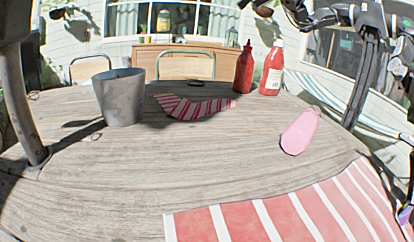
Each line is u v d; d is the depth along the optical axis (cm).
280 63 47.1
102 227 10.6
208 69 95.6
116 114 24.1
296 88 279.4
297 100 54.4
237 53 192.3
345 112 47.2
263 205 15.4
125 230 11.2
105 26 165.1
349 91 165.3
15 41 5.7
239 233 12.6
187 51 86.2
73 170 15.4
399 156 86.5
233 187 17.9
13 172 9.6
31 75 66.2
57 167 14.8
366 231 10.0
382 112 114.4
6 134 14.6
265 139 28.0
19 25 5.1
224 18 213.5
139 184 16.5
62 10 100.5
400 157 84.7
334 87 192.0
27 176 10.9
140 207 13.9
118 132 24.7
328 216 13.5
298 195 16.6
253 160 22.6
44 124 22.4
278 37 233.3
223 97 45.4
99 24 155.8
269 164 22.1
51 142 18.5
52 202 10.3
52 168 14.3
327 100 169.1
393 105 96.6
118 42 180.4
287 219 13.8
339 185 17.8
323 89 186.4
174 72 91.1
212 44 181.5
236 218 14.0
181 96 43.0
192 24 396.6
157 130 26.8
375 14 22.1
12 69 6.9
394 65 19.3
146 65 173.2
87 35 154.4
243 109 39.2
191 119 31.4
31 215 7.1
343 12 34.6
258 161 22.5
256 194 17.2
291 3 37.1
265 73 49.5
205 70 95.6
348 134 34.5
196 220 13.4
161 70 87.0
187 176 18.7
